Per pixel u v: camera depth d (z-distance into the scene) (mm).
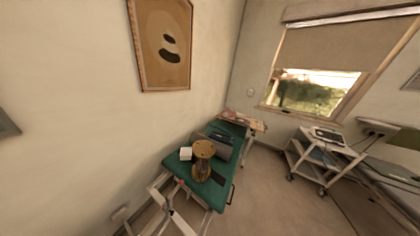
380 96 1186
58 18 309
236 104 2234
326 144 1158
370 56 1169
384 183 900
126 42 468
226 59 1641
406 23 1000
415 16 966
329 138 1189
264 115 1979
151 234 474
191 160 859
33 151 339
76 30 343
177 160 845
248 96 2037
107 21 398
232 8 1292
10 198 327
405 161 1224
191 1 714
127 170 672
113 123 520
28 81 297
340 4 1125
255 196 1174
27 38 279
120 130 559
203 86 1237
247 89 2006
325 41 1319
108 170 567
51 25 303
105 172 556
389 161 1294
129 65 505
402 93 1101
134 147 666
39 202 383
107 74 444
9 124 284
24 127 313
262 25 1584
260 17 1568
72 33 338
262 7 1520
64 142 394
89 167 487
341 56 1284
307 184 1405
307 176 1320
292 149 1888
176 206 997
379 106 1211
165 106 795
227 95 2287
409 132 1006
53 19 303
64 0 309
